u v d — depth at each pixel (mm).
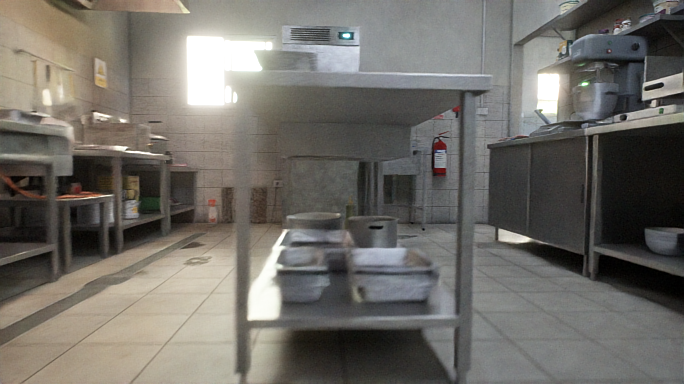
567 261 2891
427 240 3719
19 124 1920
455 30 4838
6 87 2852
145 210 4052
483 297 2035
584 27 3529
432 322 1162
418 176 4905
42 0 3213
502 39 4871
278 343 1467
